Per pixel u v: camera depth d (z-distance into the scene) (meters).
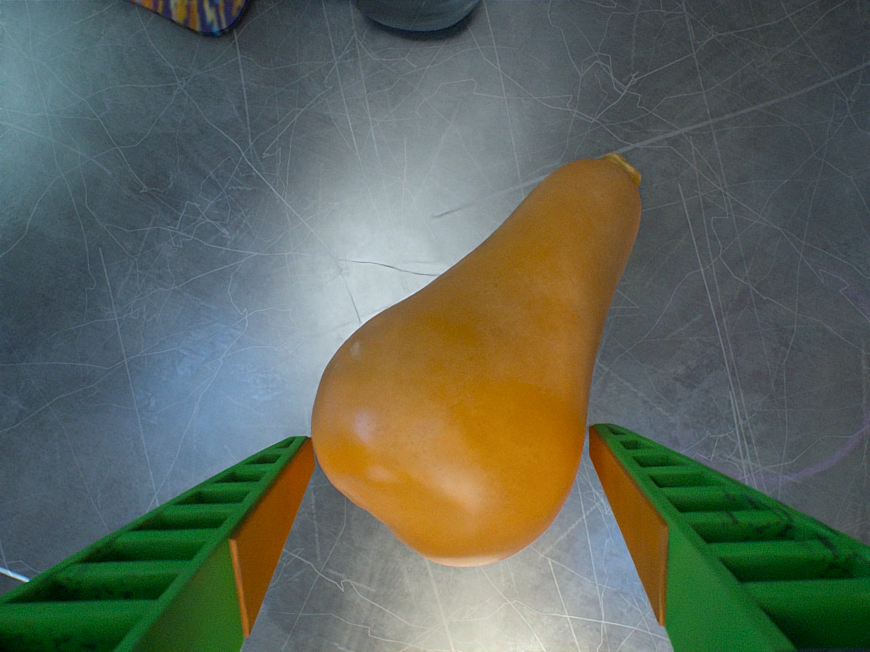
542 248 0.145
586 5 0.187
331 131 0.187
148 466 0.185
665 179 0.186
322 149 0.186
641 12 0.186
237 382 0.185
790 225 0.185
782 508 0.096
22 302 0.186
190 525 0.108
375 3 0.182
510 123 0.186
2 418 0.186
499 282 0.139
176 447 0.185
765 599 0.074
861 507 0.184
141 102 0.187
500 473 0.120
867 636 0.075
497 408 0.121
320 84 0.187
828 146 0.185
